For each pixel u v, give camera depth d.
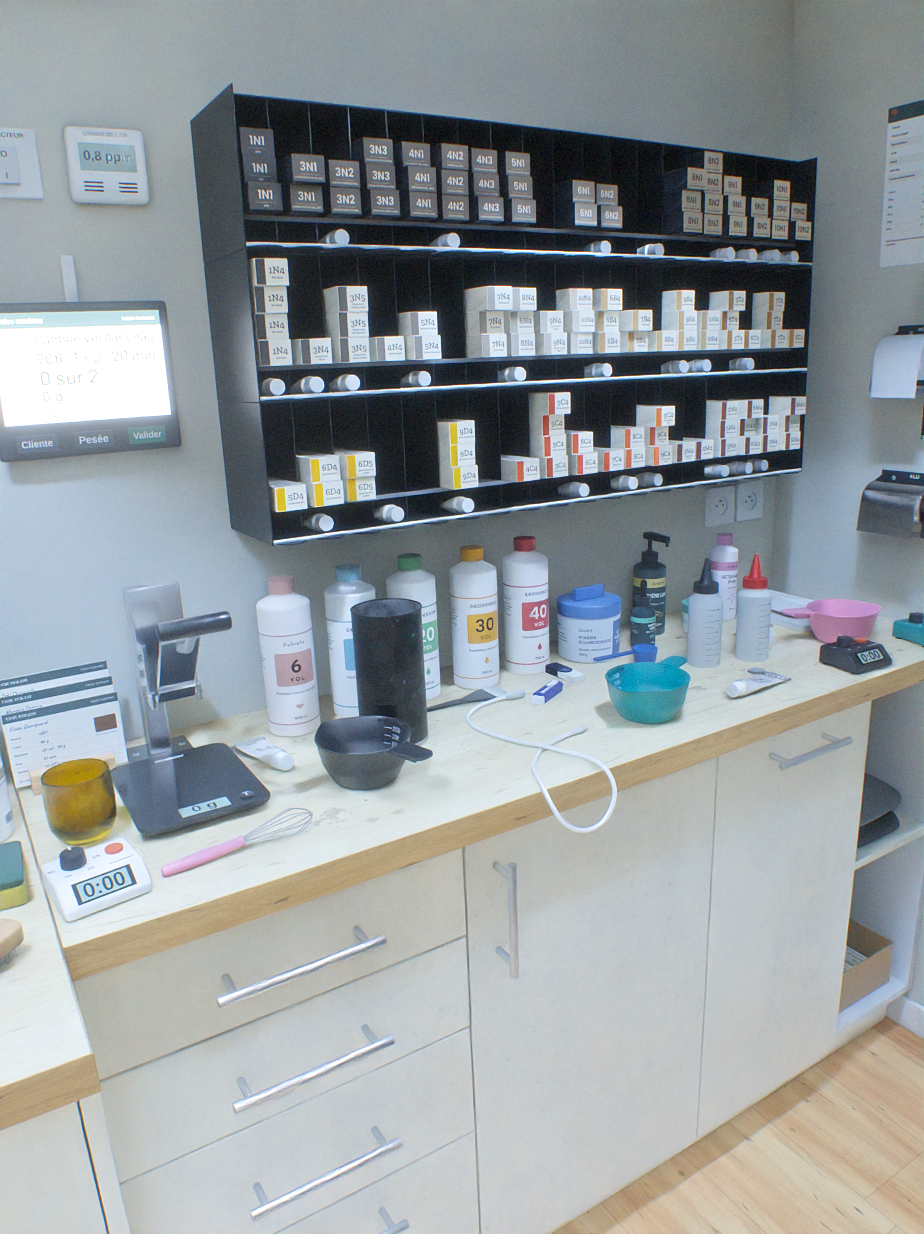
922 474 1.674
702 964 1.439
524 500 1.474
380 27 1.311
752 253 1.573
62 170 1.138
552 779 1.169
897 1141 1.631
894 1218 1.479
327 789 1.166
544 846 1.196
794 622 1.784
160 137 1.190
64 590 1.253
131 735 1.348
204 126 1.157
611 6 1.507
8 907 0.920
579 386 1.478
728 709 1.372
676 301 1.495
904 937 1.866
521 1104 1.285
